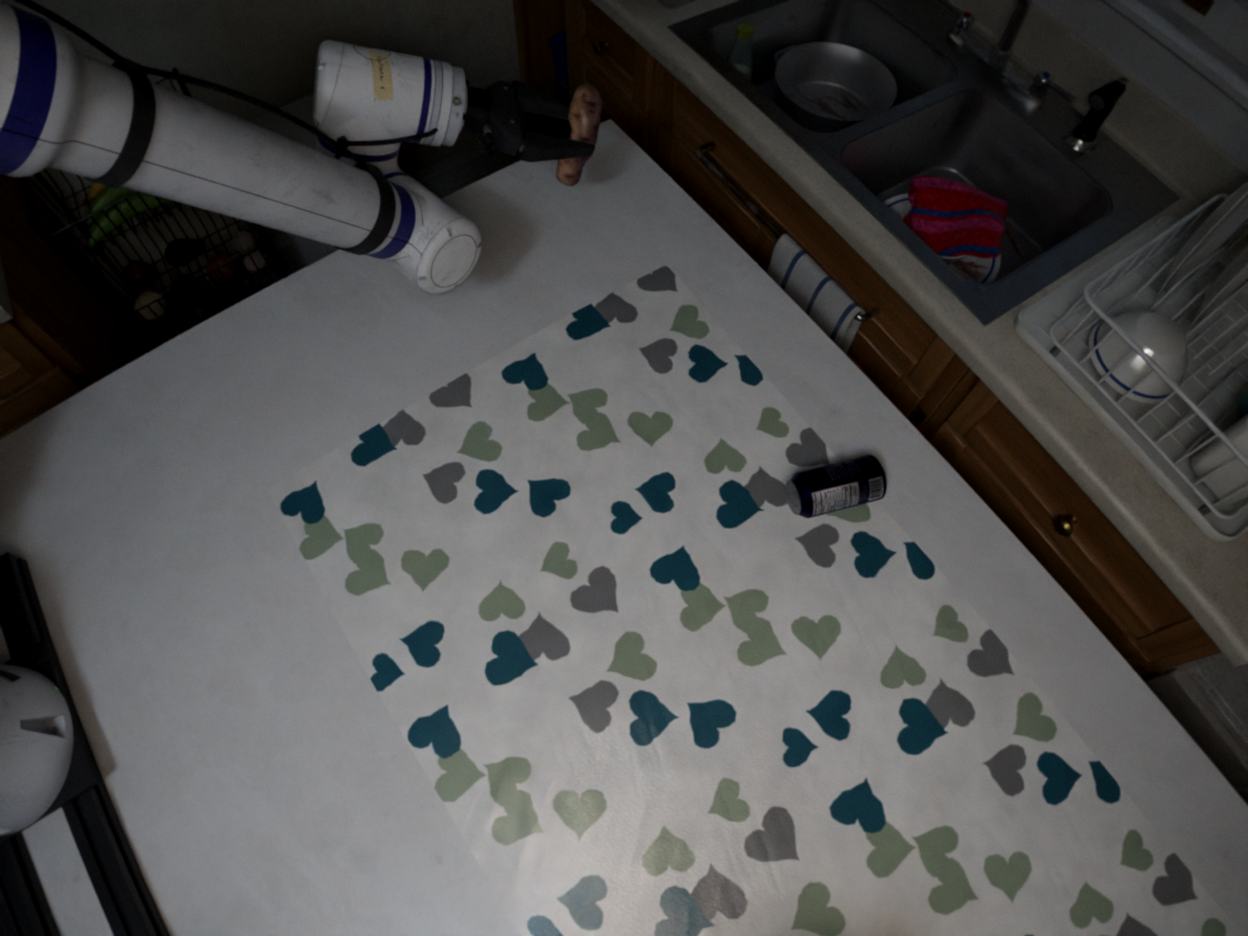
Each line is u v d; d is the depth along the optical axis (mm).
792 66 1459
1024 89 1253
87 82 451
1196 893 747
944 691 851
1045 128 1241
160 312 1656
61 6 1252
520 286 1094
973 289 1077
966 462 1229
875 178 1338
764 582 906
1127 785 803
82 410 994
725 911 749
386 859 765
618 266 1112
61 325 1294
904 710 842
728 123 1262
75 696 825
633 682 853
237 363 1030
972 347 1040
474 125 876
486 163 2253
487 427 991
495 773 806
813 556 922
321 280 1095
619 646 870
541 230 1141
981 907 749
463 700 840
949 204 1265
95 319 1527
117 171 501
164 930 713
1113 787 801
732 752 821
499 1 1836
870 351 1310
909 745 825
